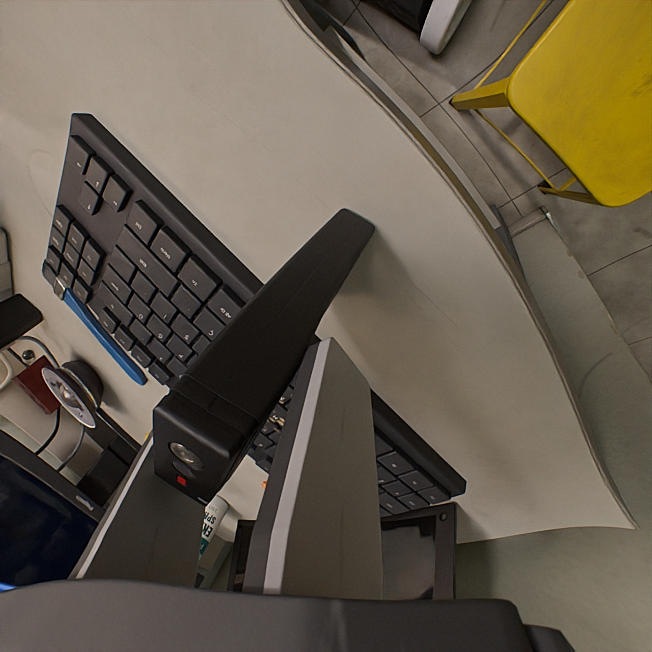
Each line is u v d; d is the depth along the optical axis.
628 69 0.315
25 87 0.160
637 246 0.741
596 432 0.305
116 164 0.159
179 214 0.172
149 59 0.128
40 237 0.244
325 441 0.063
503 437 0.200
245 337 0.079
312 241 0.118
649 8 0.298
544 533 0.271
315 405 0.066
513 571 0.264
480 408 0.192
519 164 0.755
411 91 0.740
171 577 0.076
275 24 0.106
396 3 0.515
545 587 0.238
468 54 0.637
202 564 0.570
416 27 0.574
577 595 0.223
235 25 0.110
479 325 0.162
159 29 0.120
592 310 0.434
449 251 0.146
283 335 0.085
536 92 0.342
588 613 0.216
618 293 0.831
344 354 0.088
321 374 0.073
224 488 0.409
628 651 0.201
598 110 0.334
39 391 0.390
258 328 0.083
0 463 0.354
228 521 0.512
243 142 0.145
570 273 0.537
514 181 0.789
